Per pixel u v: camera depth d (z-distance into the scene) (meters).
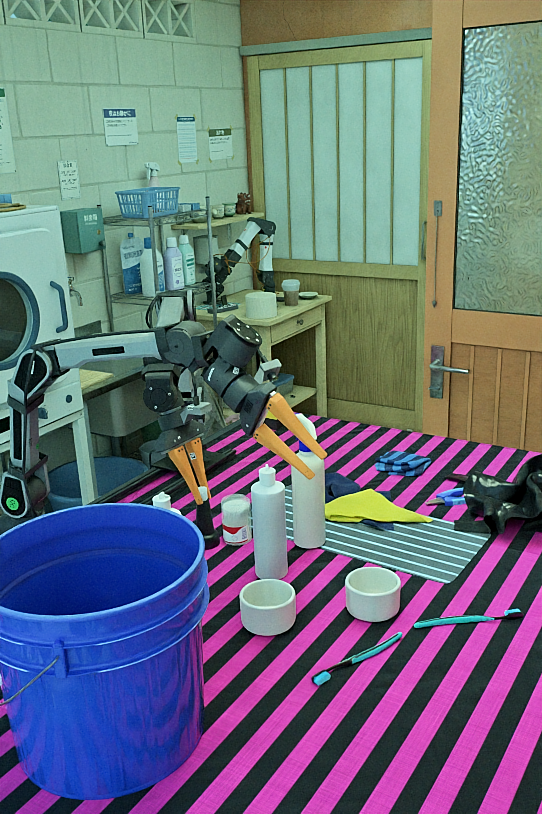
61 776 1.027
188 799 1.031
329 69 4.043
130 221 3.726
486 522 1.645
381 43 3.895
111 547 1.220
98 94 3.443
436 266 2.373
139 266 3.662
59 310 2.563
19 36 3.055
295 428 1.284
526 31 2.063
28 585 1.167
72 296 3.481
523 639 1.319
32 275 2.448
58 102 3.262
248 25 4.219
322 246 4.365
